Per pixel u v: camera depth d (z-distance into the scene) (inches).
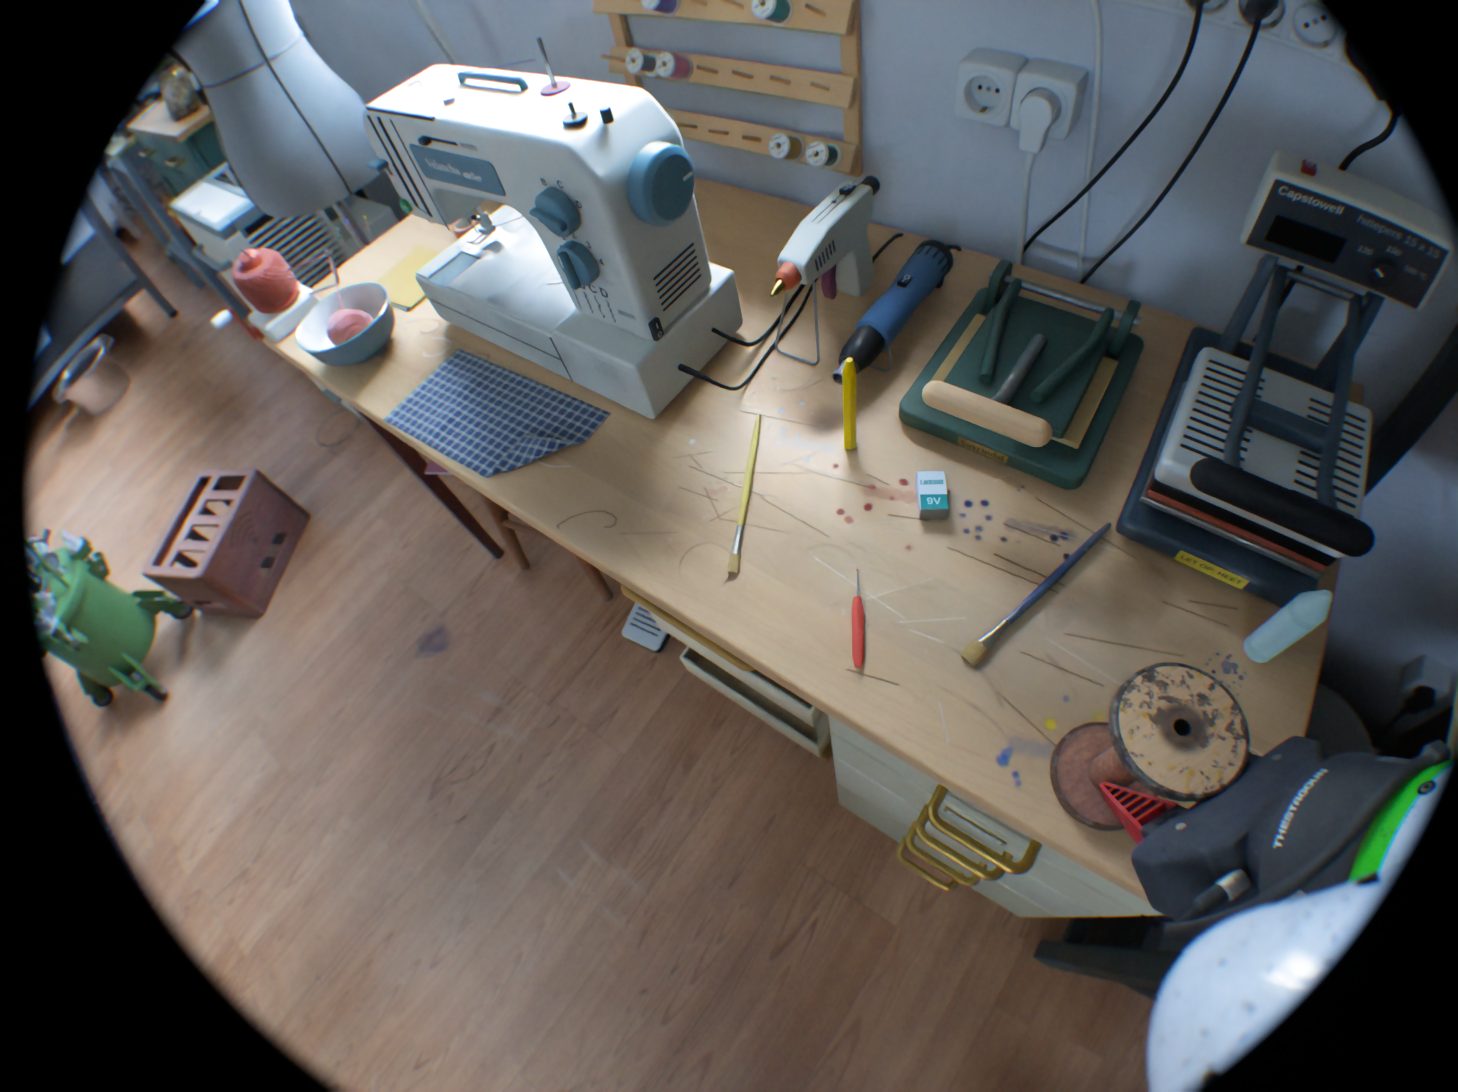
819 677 20.61
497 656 54.12
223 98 33.40
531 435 28.18
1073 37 22.50
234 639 58.03
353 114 38.01
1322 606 15.98
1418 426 22.56
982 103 25.67
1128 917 32.36
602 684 51.66
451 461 27.93
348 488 67.38
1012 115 24.70
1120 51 21.90
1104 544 22.02
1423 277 17.19
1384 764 8.75
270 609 59.56
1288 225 19.16
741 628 21.88
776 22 27.00
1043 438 20.04
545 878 43.71
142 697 55.27
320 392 77.46
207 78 32.43
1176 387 24.08
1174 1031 4.53
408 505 64.92
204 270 82.59
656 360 25.52
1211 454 18.98
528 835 45.54
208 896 44.02
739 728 48.42
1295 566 18.69
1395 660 34.20
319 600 59.50
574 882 43.40
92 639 48.44
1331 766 9.52
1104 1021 34.78
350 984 40.18
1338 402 18.19
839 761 29.65
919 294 27.93
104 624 49.63
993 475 24.18
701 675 45.87
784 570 22.95
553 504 25.89
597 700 50.94
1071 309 28.76
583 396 29.22
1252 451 18.85
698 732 48.60
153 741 52.45
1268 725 17.86
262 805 48.37
